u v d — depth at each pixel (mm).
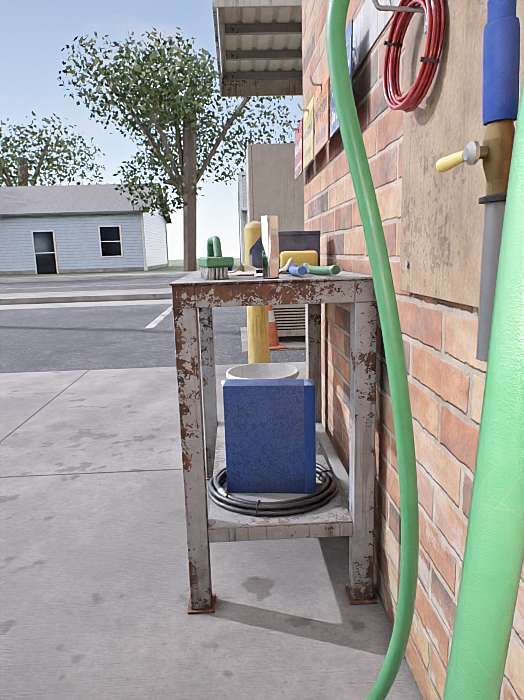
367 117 1234
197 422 1168
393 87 866
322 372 2033
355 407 1177
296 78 5646
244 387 1335
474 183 665
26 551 1542
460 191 707
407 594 612
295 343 4847
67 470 2121
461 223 708
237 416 1352
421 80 765
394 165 1044
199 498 1203
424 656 975
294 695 1014
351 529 1239
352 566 1264
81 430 2606
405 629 630
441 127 762
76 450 2338
